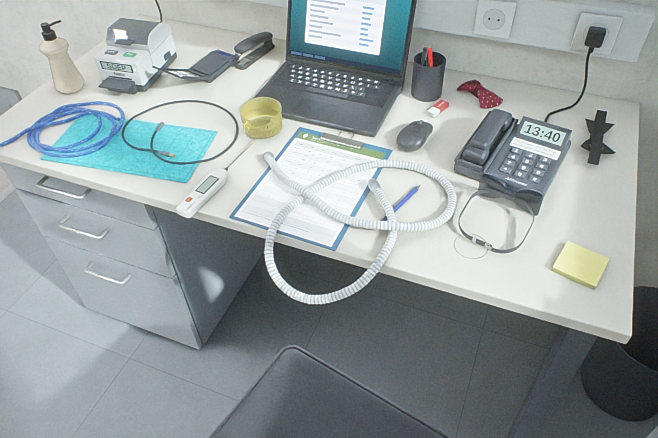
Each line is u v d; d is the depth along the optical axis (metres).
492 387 1.614
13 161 1.248
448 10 1.296
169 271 1.413
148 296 1.565
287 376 1.148
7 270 1.978
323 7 1.368
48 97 1.407
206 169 1.193
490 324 1.763
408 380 1.637
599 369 1.480
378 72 1.388
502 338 1.727
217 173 1.156
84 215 1.380
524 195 1.039
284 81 1.398
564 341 1.011
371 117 1.280
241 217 1.083
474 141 1.119
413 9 1.292
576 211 1.073
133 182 1.170
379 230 1.053
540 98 1.341
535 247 1.012
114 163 1.208
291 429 1.064
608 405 1.518
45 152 1.229
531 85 1.382
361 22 1.349
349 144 1.219
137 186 1.161
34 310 1.853
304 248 1.052
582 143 1.217
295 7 1.394
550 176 1.102
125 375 1.675
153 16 1.716
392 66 1.368
